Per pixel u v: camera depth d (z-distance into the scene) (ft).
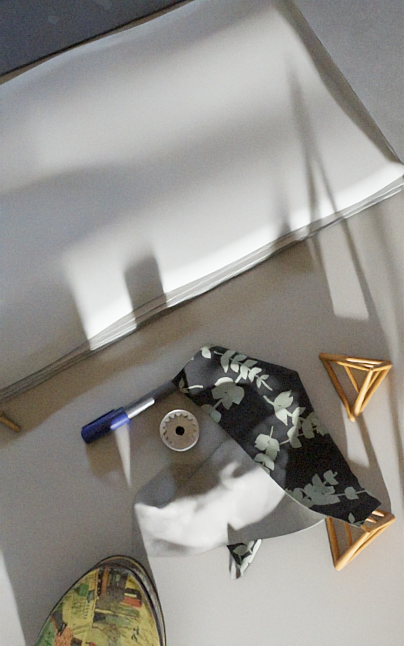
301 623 1.546
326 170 1.853
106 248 1.748
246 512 1.600
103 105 1.915
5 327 1.672
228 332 1.772
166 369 1.738
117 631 1.356
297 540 1.605
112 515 1.619
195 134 1.893
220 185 1.826
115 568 1.403
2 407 1.702
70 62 1.976
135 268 1.746
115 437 1.680
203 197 1.814
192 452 1.670
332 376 1.717
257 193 1.824
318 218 1.823
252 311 1.791
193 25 1.999
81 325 1.704
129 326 1.732
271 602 1.560
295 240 1.830
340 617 1.551
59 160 1.859
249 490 1.590
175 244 1.773
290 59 1.961
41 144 1.870
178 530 1.589
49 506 1.625
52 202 1.814
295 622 1.547
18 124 1.891
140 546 1.593
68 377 1.728
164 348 1.756
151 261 1.756
